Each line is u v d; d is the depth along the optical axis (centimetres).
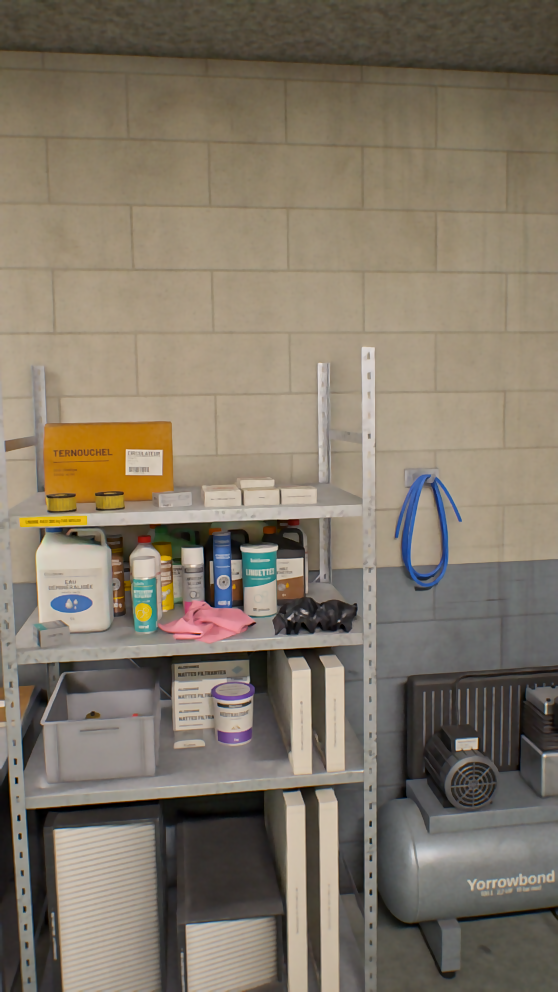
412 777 254.1
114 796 195.4
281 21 215.9
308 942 232.7
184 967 203.8
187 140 240.0
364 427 193.9
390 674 267.9
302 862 205.3
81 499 209.5
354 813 271.6
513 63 244.6
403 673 268.5
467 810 231.7
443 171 252.1
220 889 218.7
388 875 231.4
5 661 187.7
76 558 201.3
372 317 253.9
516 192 256.1
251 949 213.1
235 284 246.7
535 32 224.4
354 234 250.2
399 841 230.9
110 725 199.7
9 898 246.6
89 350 242.6
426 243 253.8
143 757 201.1
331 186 247.6
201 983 208.1
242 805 265.5
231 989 211.9
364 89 245.8
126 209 239.7
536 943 247.1
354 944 234.2
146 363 245.5
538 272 260.1
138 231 240.9
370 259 251.8
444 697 252.0
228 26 218.2
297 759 201.7
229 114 240.9
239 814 259.6
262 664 261.2
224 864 230.9
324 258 249.7
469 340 259.3
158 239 242.0
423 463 261.5
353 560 261.7
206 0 204.1
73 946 201.9
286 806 203.9
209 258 244.7
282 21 215.9
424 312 256.1
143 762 201.2
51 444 206.4
